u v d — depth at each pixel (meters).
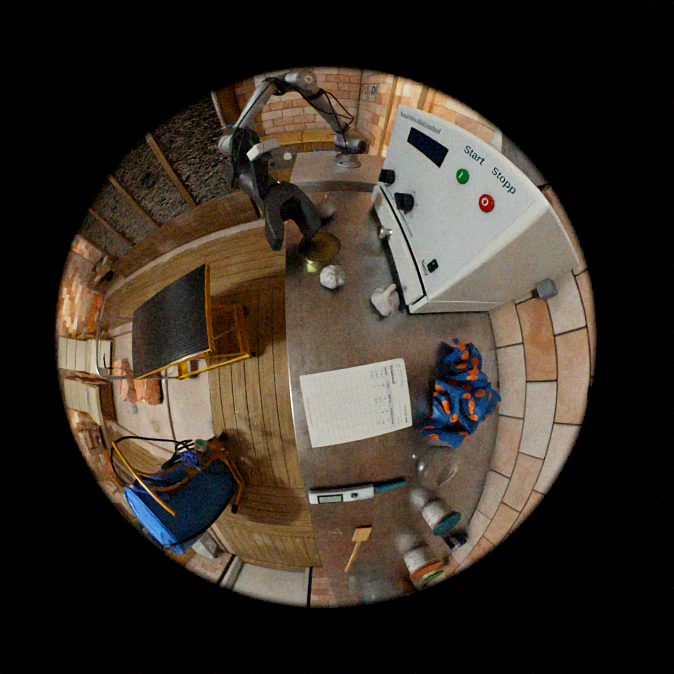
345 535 0.233
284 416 1.133
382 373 0.316
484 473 0.252
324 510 0.255
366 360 0.321
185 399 1.130
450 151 0.086
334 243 0.339
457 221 0.143
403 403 0.303
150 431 1.020
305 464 0.281
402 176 0.218
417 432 0.292
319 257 0.332
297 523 0.919
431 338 0.329
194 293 0.631
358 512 0.253
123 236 0.850
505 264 0.120
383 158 0.458
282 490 1.004
